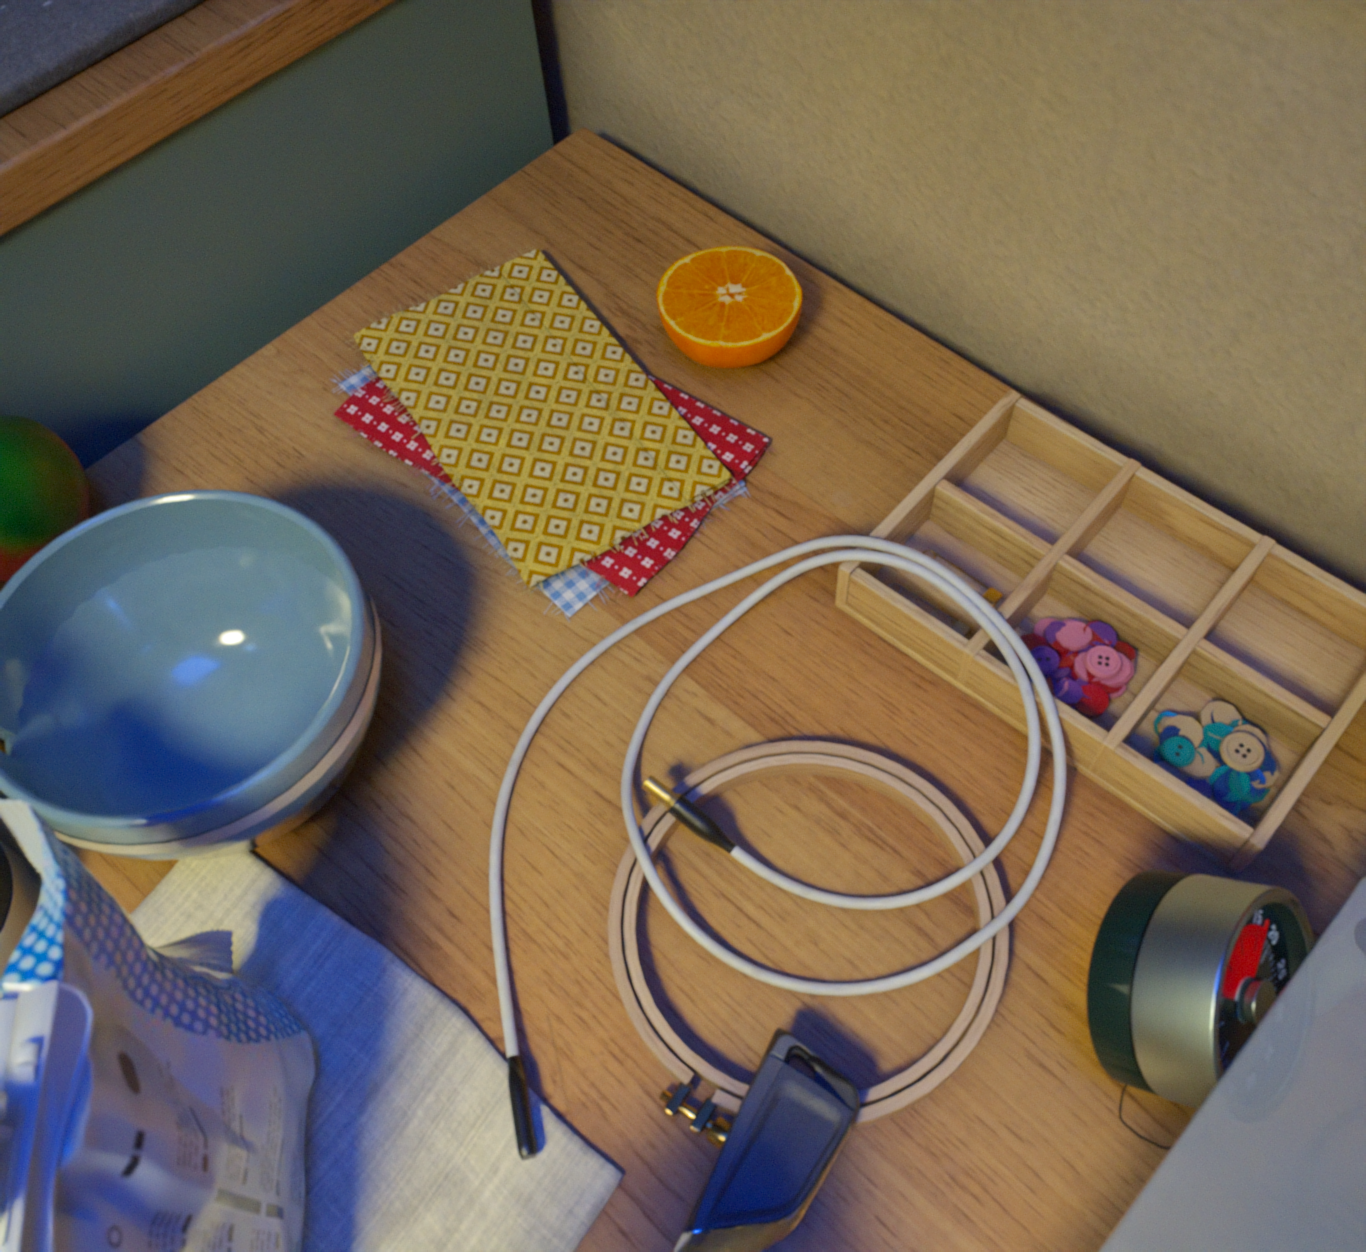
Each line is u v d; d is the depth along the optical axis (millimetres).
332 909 515
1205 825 501
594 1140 468
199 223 630
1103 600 552
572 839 528
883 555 549
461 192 750
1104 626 559
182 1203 364
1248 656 559
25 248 570
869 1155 463
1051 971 496
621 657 571
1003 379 680
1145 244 558
